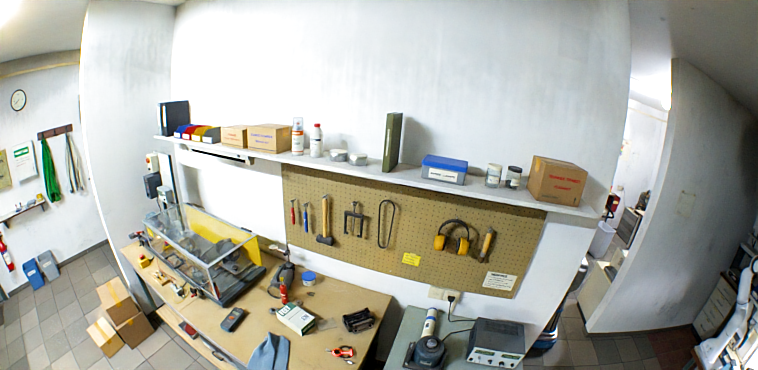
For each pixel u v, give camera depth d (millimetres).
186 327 1447
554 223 951
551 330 1552
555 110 838
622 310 1371
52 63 1119
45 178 1262
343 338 1042
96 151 1091
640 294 1268
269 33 1186
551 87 819
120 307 1154
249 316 1083
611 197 3180
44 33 639
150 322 1502
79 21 869
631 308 1324
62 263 1489
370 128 1144
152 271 1189
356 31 1037
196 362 1322
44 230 1270
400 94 1055
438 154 1069
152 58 1374
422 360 892
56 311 934
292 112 1265
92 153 1060
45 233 1281
